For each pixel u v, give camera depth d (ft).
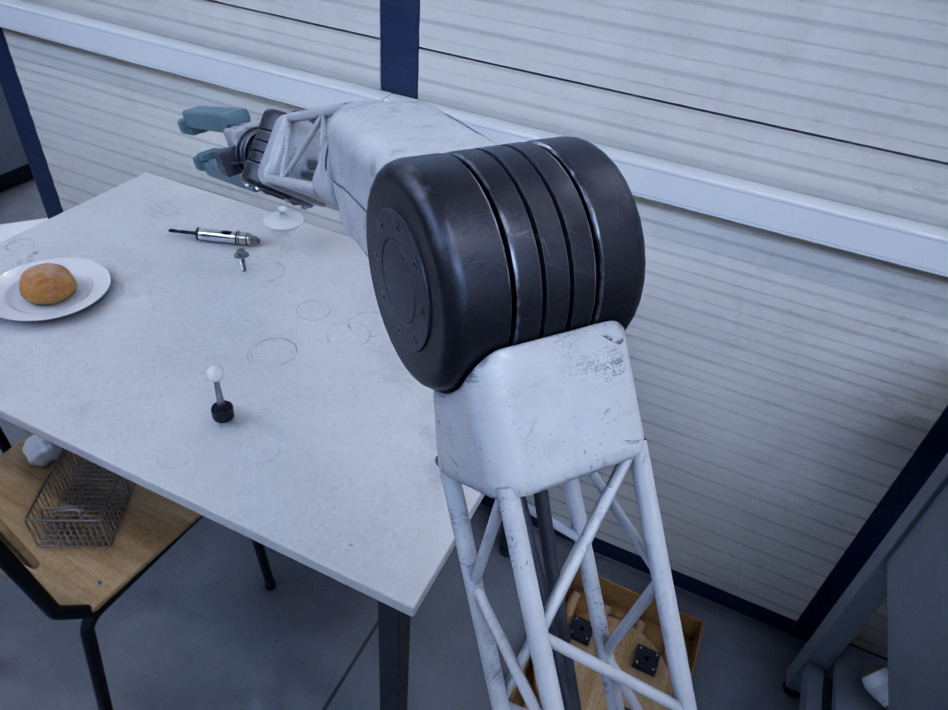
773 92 3.403
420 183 1.092
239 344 3.926
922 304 3.657
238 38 4.549
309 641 5.138
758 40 3.308
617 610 5.502
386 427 3.514
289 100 4.488
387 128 1.500
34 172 6.281
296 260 4.631
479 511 6.161
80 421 3.395
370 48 4.186
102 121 5.537
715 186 3.639
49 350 3.772
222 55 4.573
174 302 4.180
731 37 3.349
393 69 4.198
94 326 3.954
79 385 3.584
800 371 4.165
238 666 4.960
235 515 3.040
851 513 4.580
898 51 3.103
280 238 4.829
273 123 2.566
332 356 3.905
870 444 4.238
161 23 4.748
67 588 3.732
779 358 4.179
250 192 5.280
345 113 1.594
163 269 4.437
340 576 2.874
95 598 3.699
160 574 5.467
